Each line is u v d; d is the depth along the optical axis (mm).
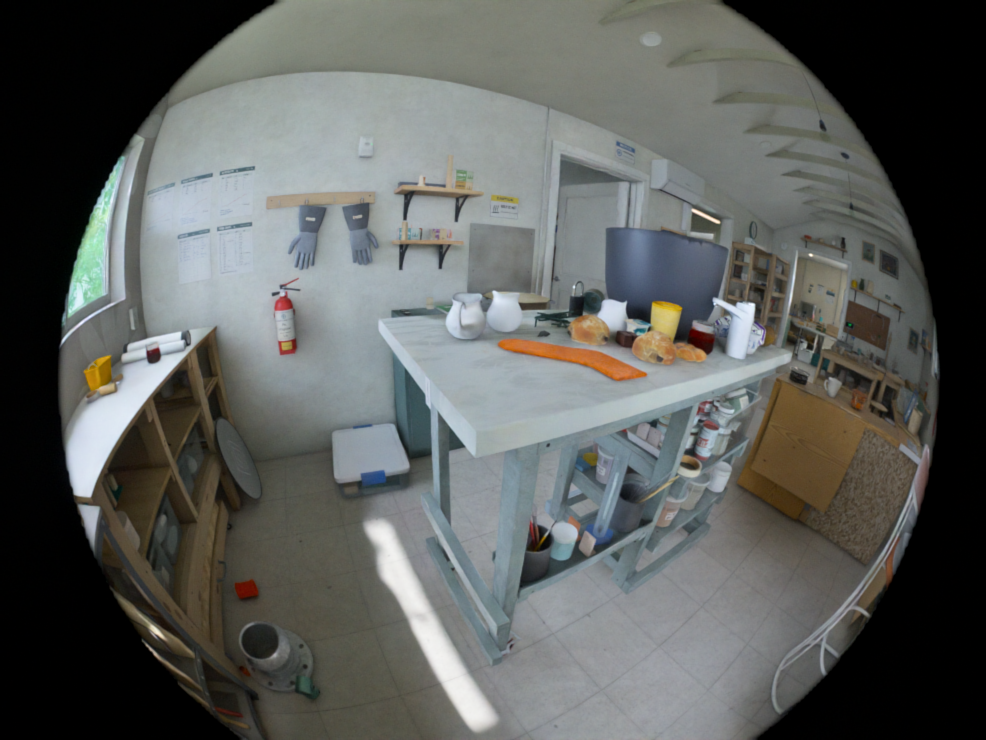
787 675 621
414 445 2079
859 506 1115
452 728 695
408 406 1967
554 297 3879
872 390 2162
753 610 1031
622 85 1650
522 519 649
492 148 1905
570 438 566
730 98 1503
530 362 652
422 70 1437
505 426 426
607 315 873
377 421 2224
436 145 1741
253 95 1076
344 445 1926
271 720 520
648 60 1352
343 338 1923
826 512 1337
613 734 652
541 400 498
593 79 1614
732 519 1623
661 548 1478
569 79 1626
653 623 1083
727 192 3222
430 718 722
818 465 1370
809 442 1431
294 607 1030
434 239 1805
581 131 2135
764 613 996
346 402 2069
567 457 1372
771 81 1132
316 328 1818
